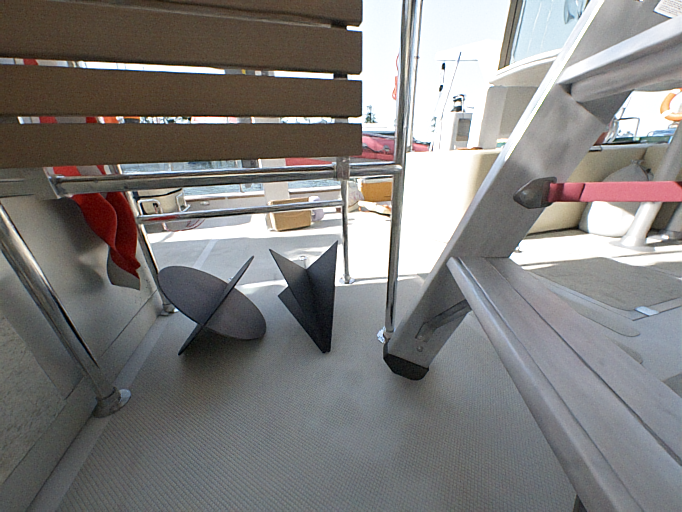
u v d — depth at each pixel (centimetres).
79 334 42.1
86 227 52.2
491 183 34.0
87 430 44.1
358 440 40.9
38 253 41.0
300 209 76.7
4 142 28.0
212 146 33.7
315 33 32.0
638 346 58.2
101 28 26.7
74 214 49.6
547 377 17.8
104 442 41.9
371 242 133.1
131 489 35.8
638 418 15.0
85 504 34.4
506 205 34.8
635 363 18.6
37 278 36.5
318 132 36.7
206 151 33.7
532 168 32.4
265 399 48.4
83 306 48.5
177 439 42.0
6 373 32.8
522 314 24.6
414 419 43.8
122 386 52.6
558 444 14.5
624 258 103.9
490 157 109.2
